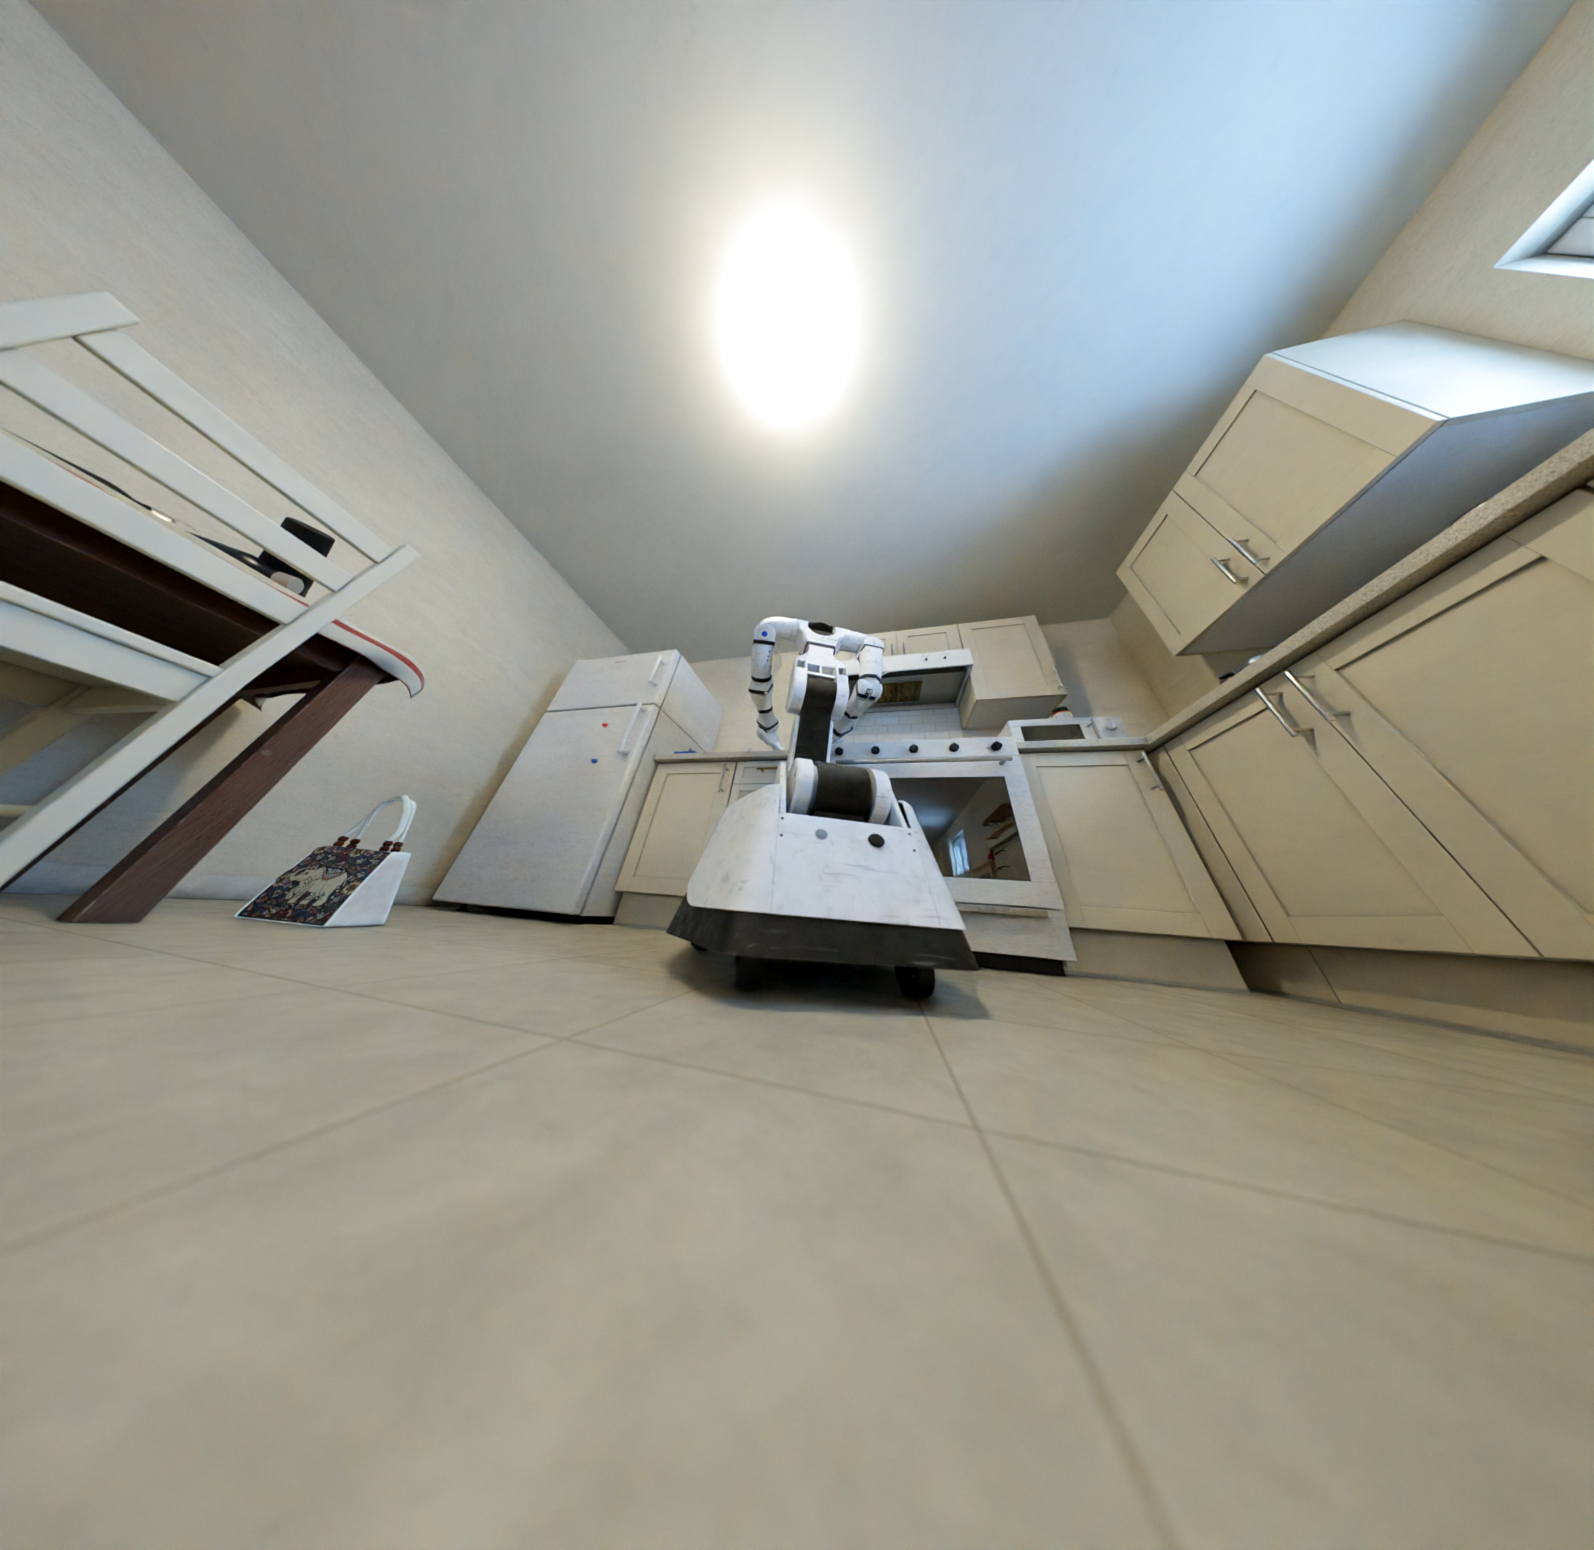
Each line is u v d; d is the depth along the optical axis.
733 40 0.858
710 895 0.545
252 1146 0.141
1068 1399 0.085
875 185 1.014
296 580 0.800
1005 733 1.676
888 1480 0.070
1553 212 0.802
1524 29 0.787
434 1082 0.197
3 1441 0.066
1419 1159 0.204
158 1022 0.240
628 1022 0.318
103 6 0.878
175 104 0.985
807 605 2.413
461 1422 0.073
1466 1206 0.167
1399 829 0.676
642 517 1.947
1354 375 0.920
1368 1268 0.129
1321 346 1.036
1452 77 0.835
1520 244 0.840
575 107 0.946
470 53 0.895
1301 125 0.896
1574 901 0.512
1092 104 0.893
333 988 0.342
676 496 1.832
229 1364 0.079
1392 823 0.685
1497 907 0.572
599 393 1.481
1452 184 0.925
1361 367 0.933
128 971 0.341
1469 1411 0.089
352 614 1.399
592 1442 0.072
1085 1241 0.130
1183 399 1.362
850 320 1.246
